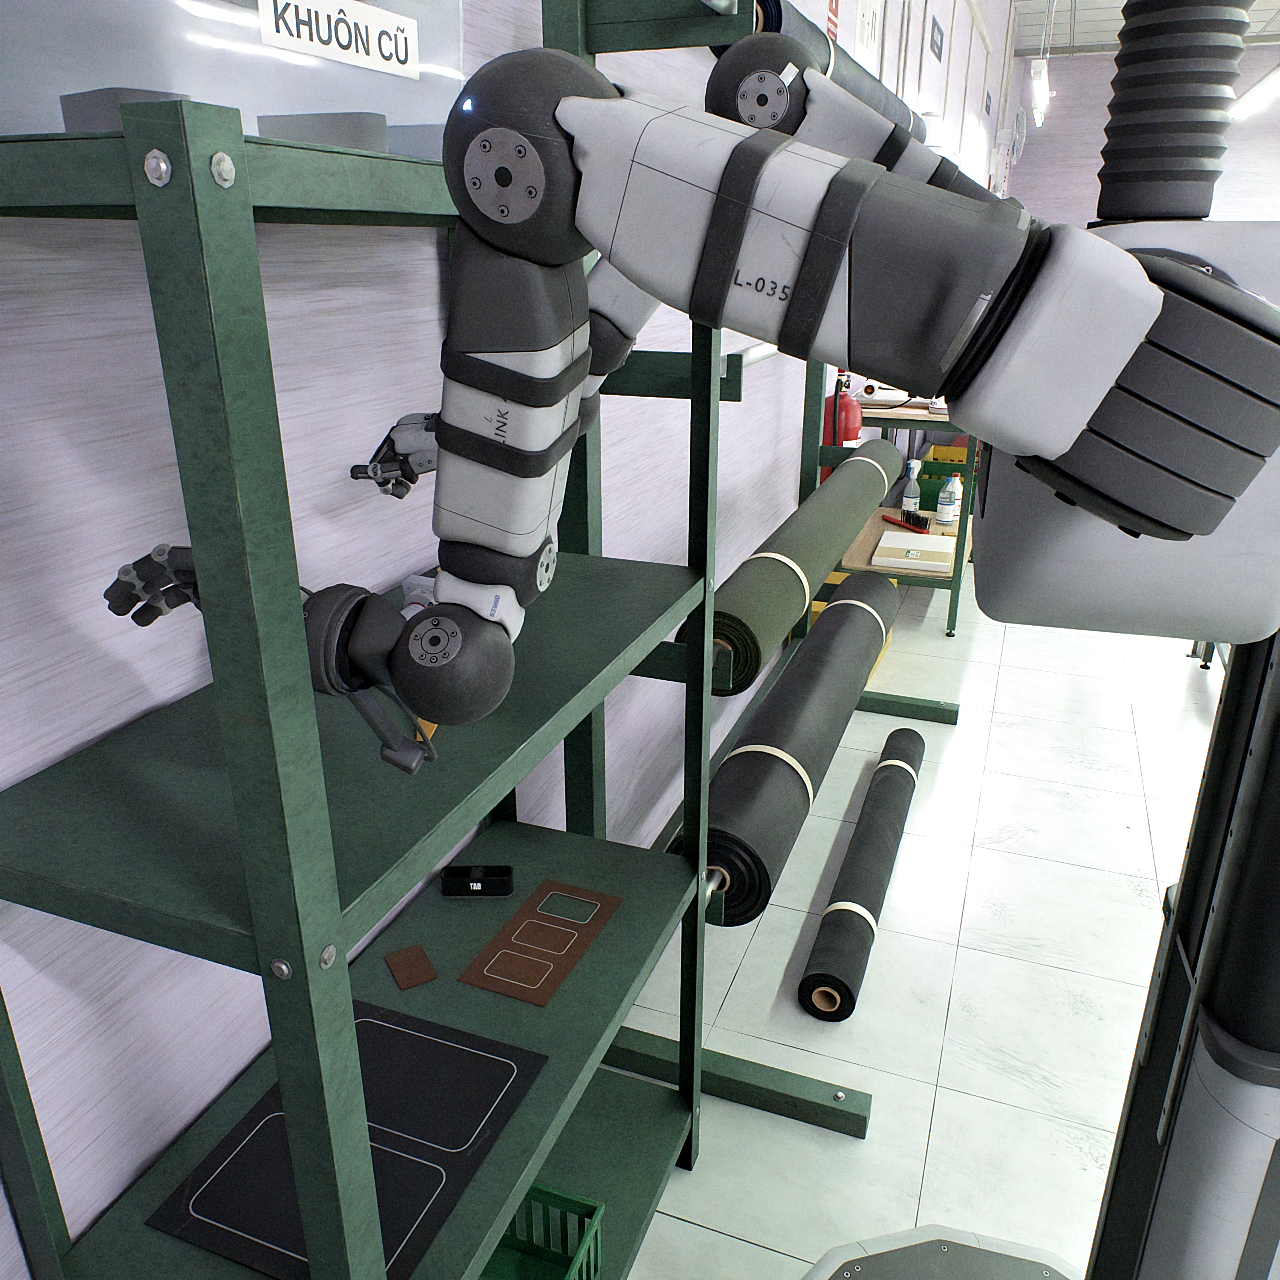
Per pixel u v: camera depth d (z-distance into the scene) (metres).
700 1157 1.614
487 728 0.853
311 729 0.564
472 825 0.762
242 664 0.525
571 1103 1.043
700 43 1.206
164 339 0.473
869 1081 1.761
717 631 1.506
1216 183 11.736
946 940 2.117
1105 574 0.555
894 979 2.004
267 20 0.565
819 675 2.256
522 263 0.478
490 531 0.567
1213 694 3.270
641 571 1.260
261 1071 1.061
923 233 0.411
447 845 0.730
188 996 0.991
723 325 0.461
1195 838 0.765
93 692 0.841
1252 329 0.405
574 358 0.531
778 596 1.627
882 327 0.433
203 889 0.641
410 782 0.768
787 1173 1.587
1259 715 0.648
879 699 3.116
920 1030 1.875
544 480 0.554
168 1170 0.948
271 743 0.537
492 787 0.784
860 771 2.792
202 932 0.615
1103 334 0.403
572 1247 1.338
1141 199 0.580
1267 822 0.642
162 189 0.446
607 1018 1.134
